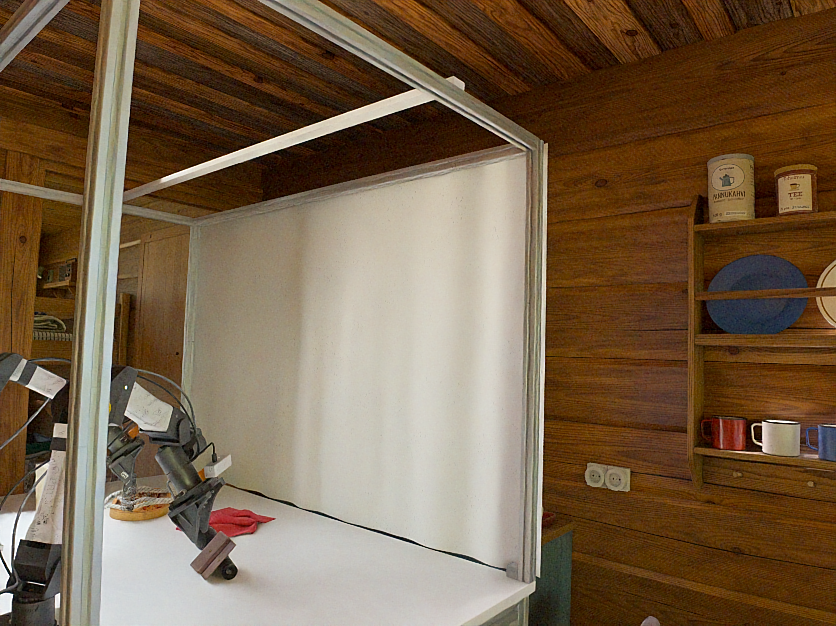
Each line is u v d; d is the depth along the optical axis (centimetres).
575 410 184.2
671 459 164.5
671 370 166.3
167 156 264.0
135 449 156.9
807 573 141.2
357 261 172.0
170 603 108.9
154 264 342.0
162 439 125.4
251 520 157.4
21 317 215.5
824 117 145.8
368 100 217.9
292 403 188.8
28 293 219.0
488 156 139.7
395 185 164.9
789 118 151.1
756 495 150.0
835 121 144.2
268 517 167.4
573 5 152.0
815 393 143.3
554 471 187.3
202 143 268.9
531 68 189.0
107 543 139.9
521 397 134.9
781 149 151.9
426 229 156.8
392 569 131.3
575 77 192.6
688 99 168.4
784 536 145.1
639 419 171.2
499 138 210.1
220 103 221.7
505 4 152.9
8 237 212.4
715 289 157.1
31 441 398.4
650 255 172.7
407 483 155.0
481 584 124.0
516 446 134.6
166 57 187.3
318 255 183.8
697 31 162.6
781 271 148.8
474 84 202.1
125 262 403.4
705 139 164.6
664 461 165.7
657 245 171.6
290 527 159.6
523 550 126.7
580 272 186.6
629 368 174.2
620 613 170.2
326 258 181.9
